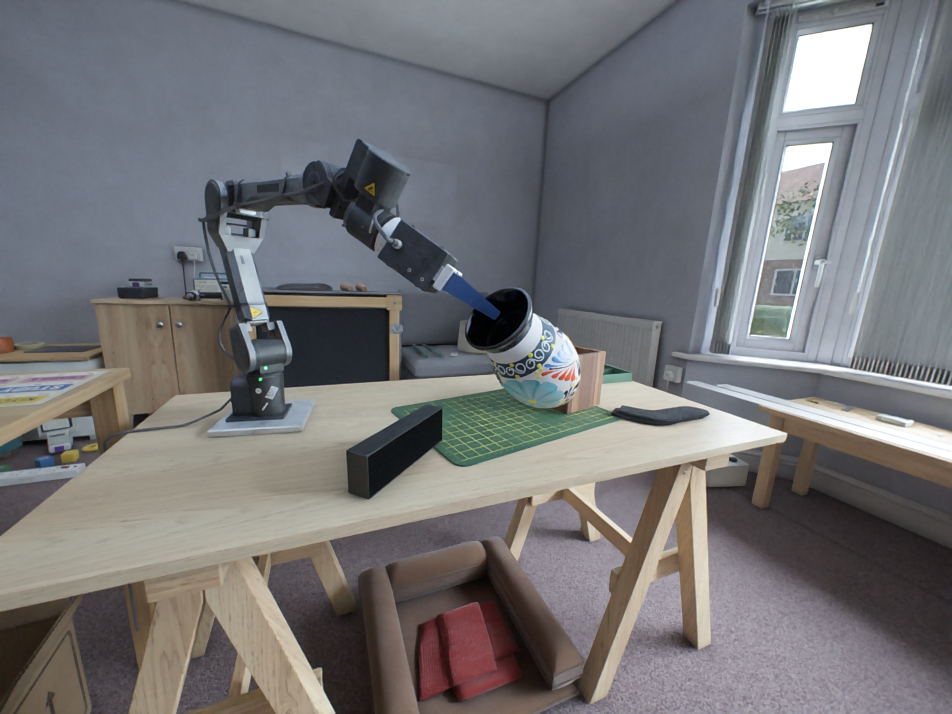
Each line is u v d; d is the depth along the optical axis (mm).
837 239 1702
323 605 1021
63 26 1911
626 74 2235
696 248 1859
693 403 935
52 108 1955
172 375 2028
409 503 469
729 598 1100
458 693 773
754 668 898
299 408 751
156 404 2028
